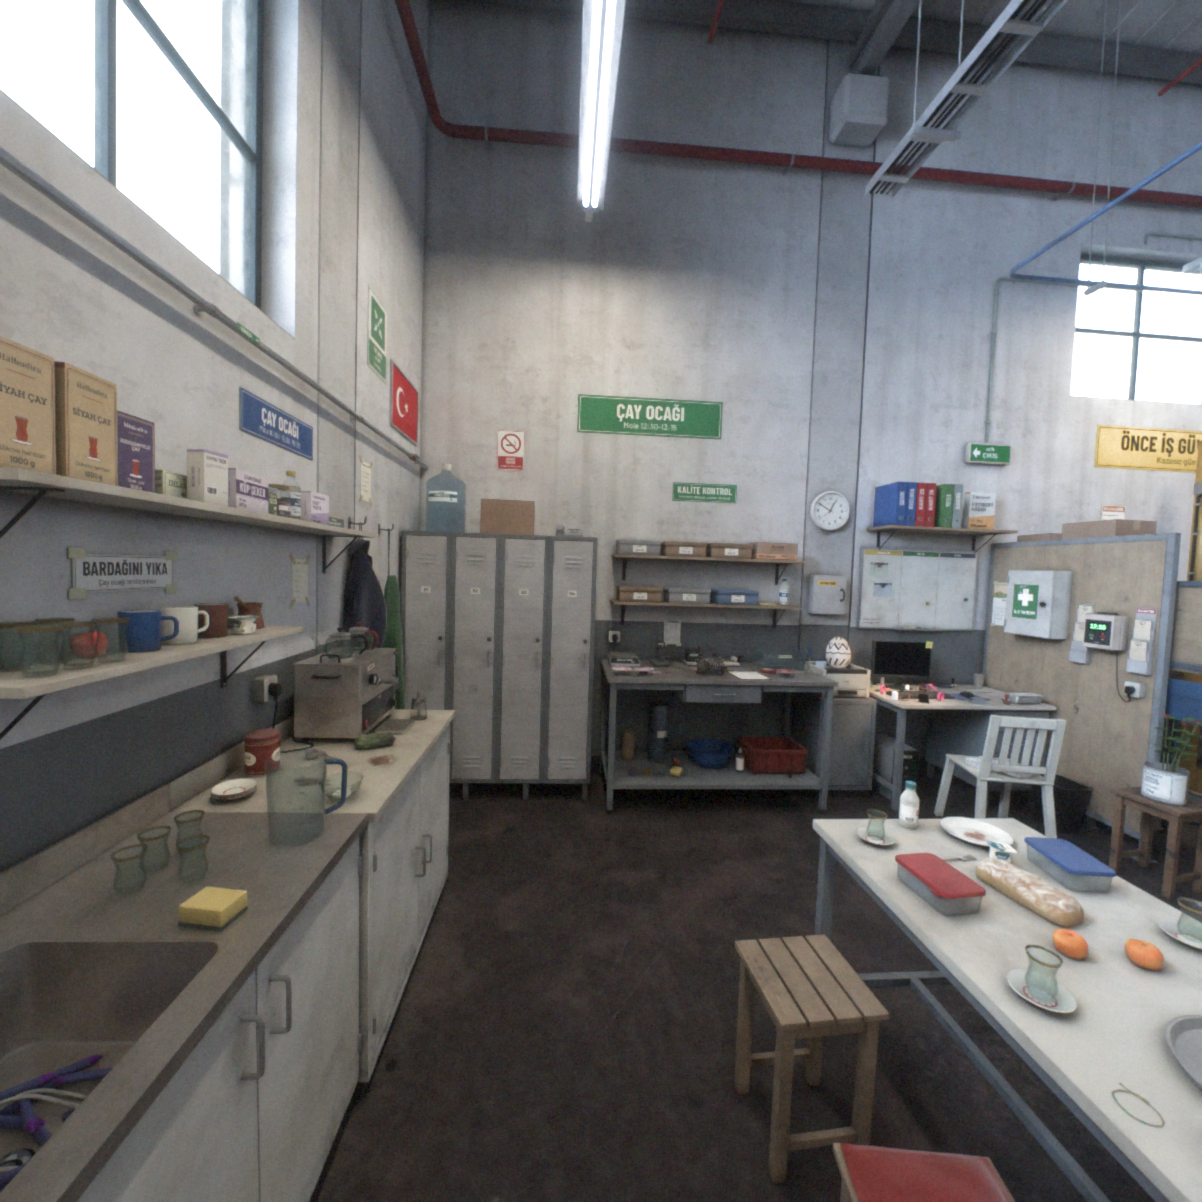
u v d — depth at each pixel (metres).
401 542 3.445
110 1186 0.644
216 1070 0.850
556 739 3.525
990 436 4.110
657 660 3.794
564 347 3.855
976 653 4.203
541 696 3.501
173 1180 0.754
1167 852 2.624
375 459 2.934
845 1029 1.344
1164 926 1.259
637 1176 1.346
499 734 3.496
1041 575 3.553
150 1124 0.709
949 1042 1.768
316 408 2.229
